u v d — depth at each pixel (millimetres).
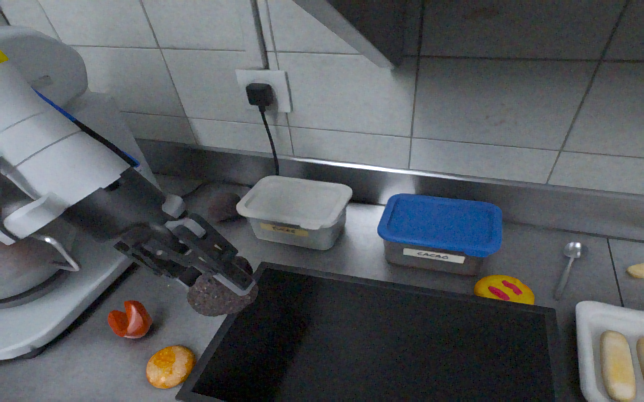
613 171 580
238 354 440
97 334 563
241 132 757
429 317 457
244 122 739
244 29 586
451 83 561
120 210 328
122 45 696
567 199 622
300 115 684
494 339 454
